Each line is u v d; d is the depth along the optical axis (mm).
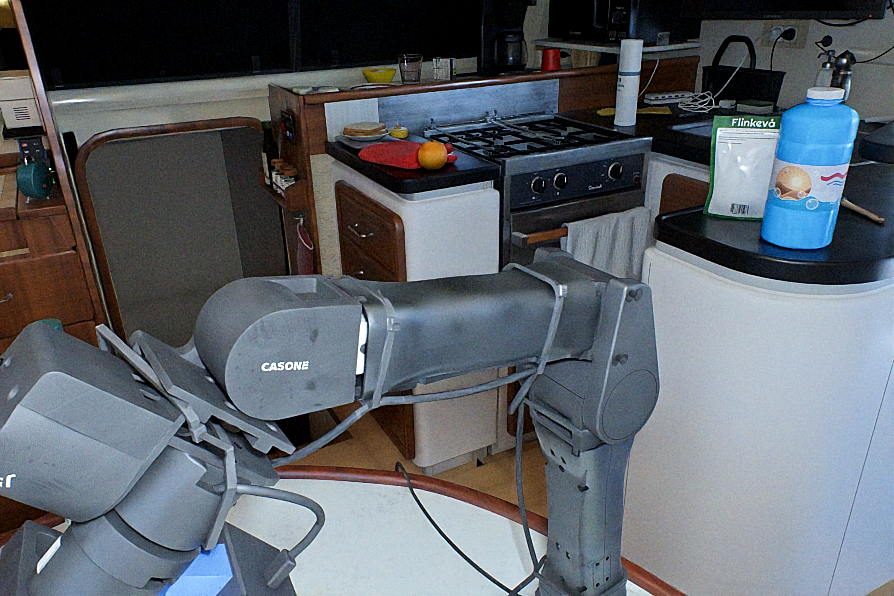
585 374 476
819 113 1103
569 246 1892
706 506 1376
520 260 1904
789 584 1396
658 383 491
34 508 1945
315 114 2032
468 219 1763
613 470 524
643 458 1502
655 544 1532
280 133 2250
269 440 340
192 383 327
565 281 440
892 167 1643
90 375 294
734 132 1296
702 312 1259
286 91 2088
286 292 358
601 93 2483
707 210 1369
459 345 393
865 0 1885
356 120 2095
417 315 371
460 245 1780
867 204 1400
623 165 1961
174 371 325
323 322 344
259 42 2189
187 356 363
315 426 2745
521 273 452
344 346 356
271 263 2813
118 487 302
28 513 1943
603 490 529
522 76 2300
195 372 351
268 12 2146
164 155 3101
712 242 1222
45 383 274
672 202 1967
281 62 2261
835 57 2125
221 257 3389
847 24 2046
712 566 1418
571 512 545
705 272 1254
